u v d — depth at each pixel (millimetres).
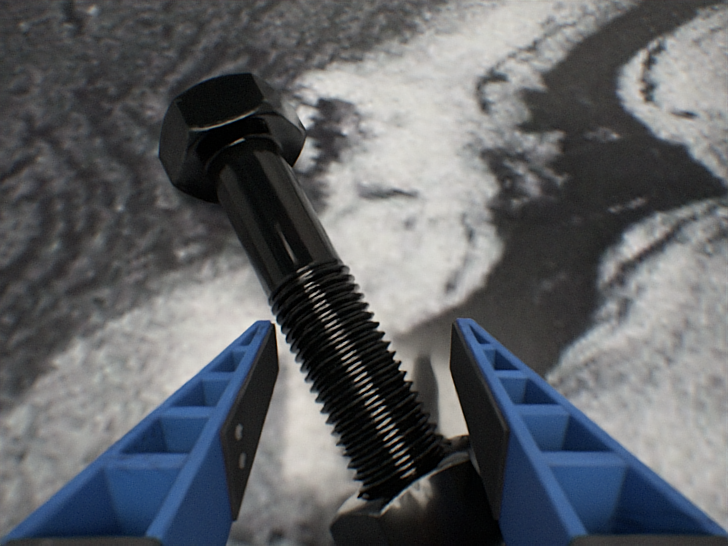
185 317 138
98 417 127
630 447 134
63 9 176
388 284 146
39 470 122
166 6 180
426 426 108
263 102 121
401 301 145
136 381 131
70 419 127
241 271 145
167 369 133
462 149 166
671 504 58
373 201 156
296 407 131
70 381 130
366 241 151
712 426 138
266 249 117
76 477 63
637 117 177
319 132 165
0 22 172
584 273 152
